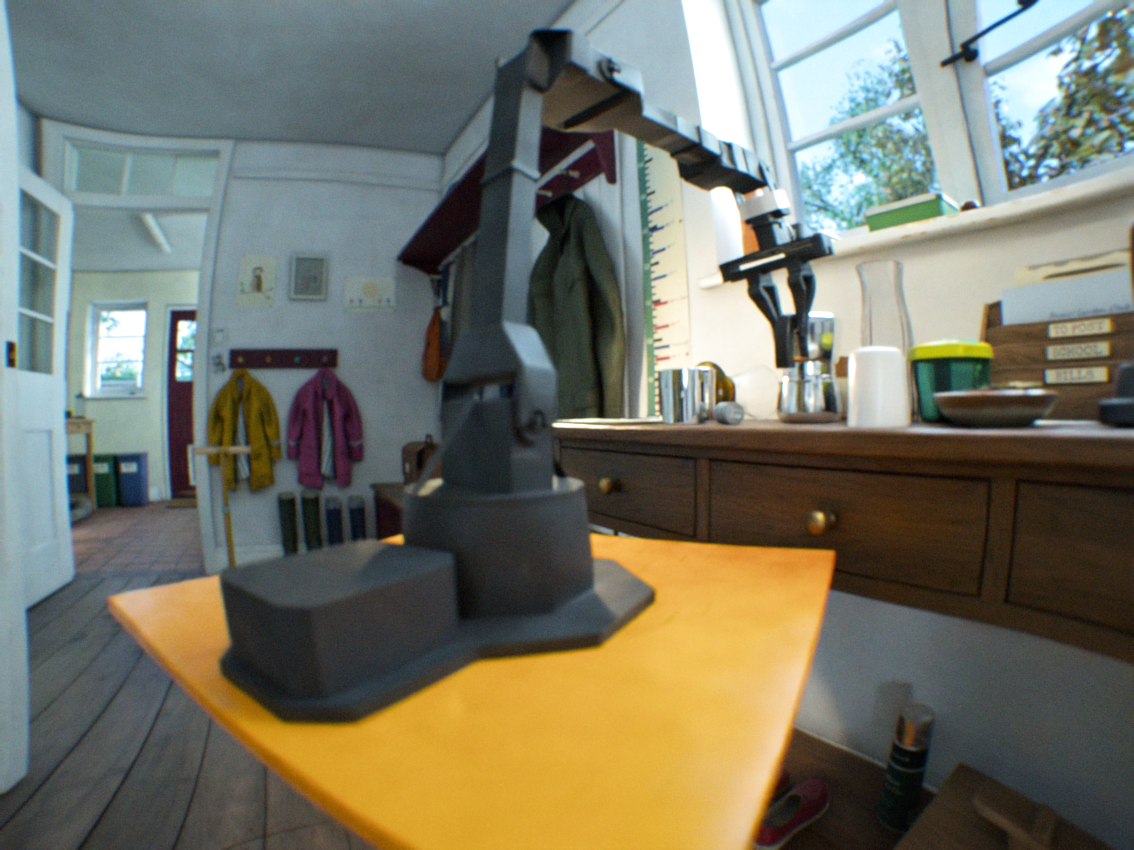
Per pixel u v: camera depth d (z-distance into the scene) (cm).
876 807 63.0
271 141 250.3
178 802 80.3
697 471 64.6
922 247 73.2
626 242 146.0
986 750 60.3
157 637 24.4
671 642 28.7
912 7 81.5
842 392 79.8
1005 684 59.1
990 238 62.0
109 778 85.2
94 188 255.7
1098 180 47.8
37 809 79.4
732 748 17.6
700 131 51.6
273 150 251.4
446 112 250.9
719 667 25.0
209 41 158.3
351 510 260.2
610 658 27.0
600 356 144.5
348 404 274.3
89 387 418.2
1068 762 52.8
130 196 211.7
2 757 82.4
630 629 30.9
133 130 206.1
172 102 190.9
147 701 112.3
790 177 119.1
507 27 181.6
